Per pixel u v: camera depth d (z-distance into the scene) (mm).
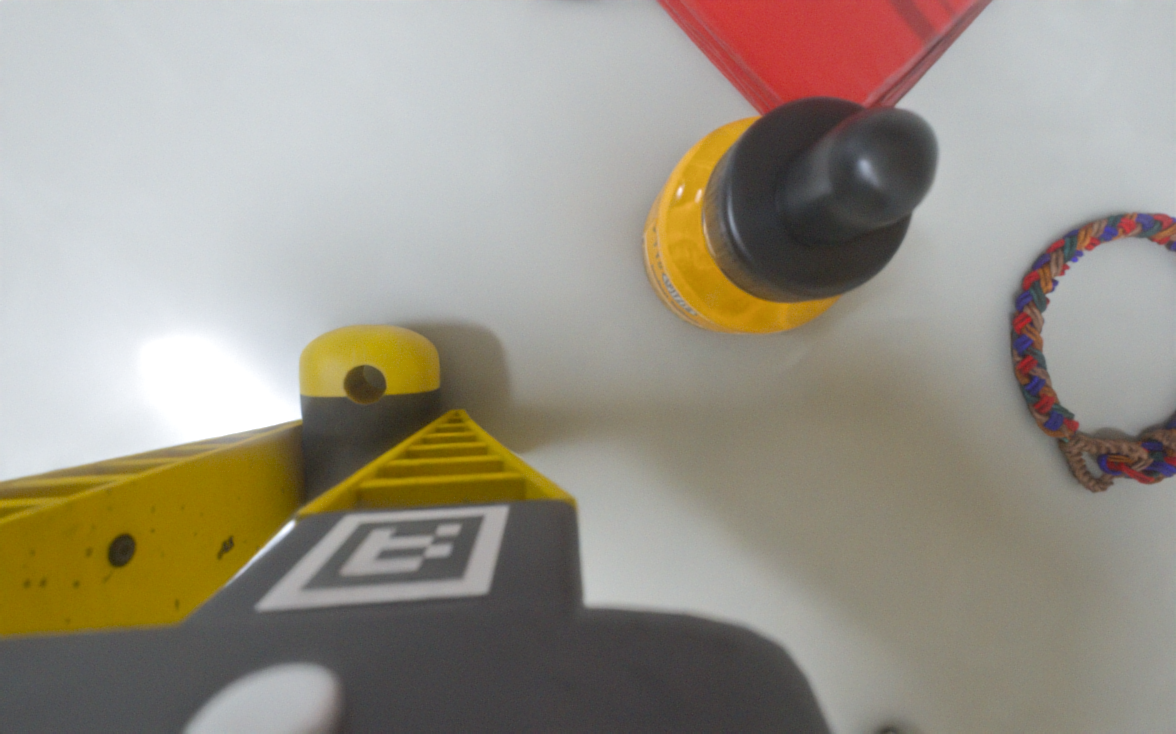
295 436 127
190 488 91
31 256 140
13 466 141
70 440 142
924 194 72
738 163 92
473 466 85
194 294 144
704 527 160
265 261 145
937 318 165
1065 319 169
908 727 169
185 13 141
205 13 142
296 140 145
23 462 142
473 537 52
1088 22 166
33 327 141
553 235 153
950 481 168
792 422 162
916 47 153
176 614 87
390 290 149
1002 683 172
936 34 154
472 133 149
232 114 143
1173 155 171
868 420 164
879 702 168
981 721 172
